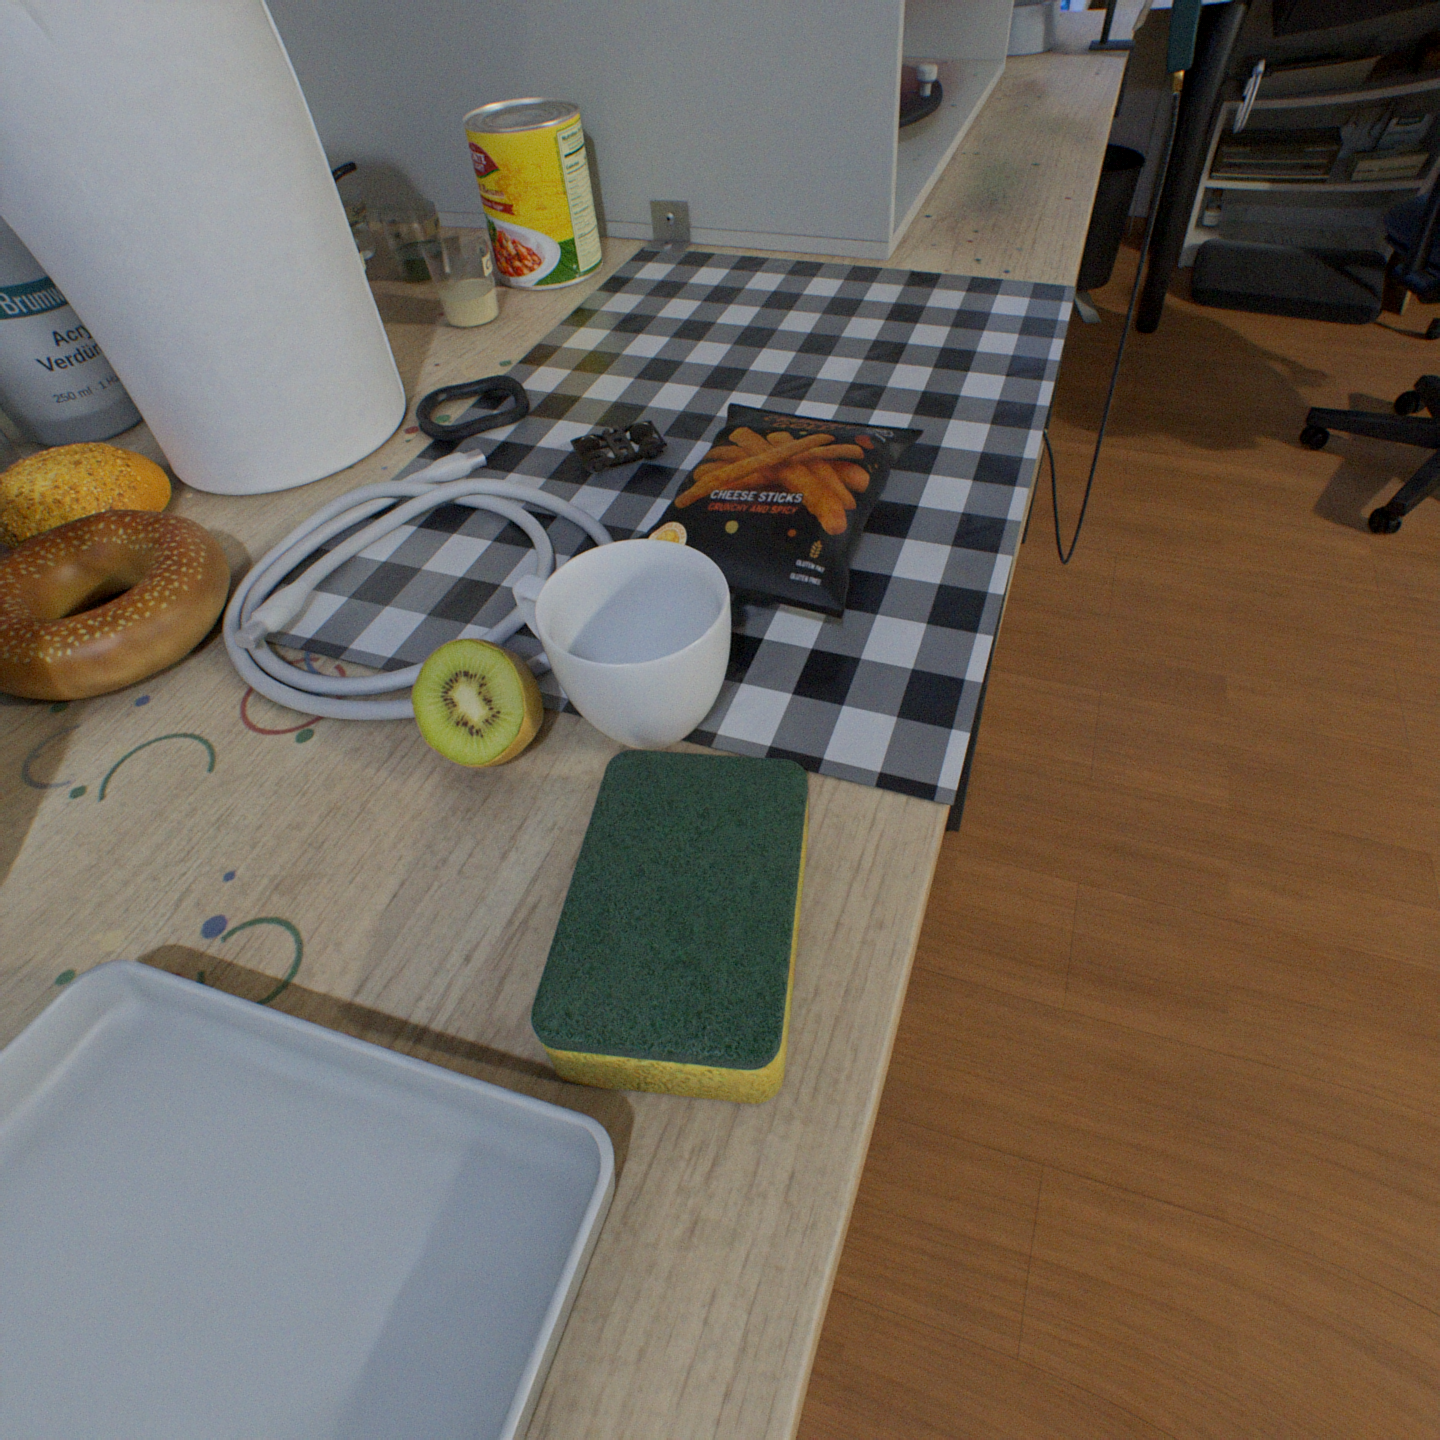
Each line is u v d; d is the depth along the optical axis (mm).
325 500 456
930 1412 864
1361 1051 1080
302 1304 213
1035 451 455
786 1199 227
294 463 455
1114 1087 1067
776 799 274
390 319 606
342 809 319
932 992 1160
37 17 333
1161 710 1473
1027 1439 850
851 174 602
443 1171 232
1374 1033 1094
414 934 284
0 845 315
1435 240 1574
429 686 315
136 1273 221
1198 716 1461
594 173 658
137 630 351
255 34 373
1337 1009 1116
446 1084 231
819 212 626
